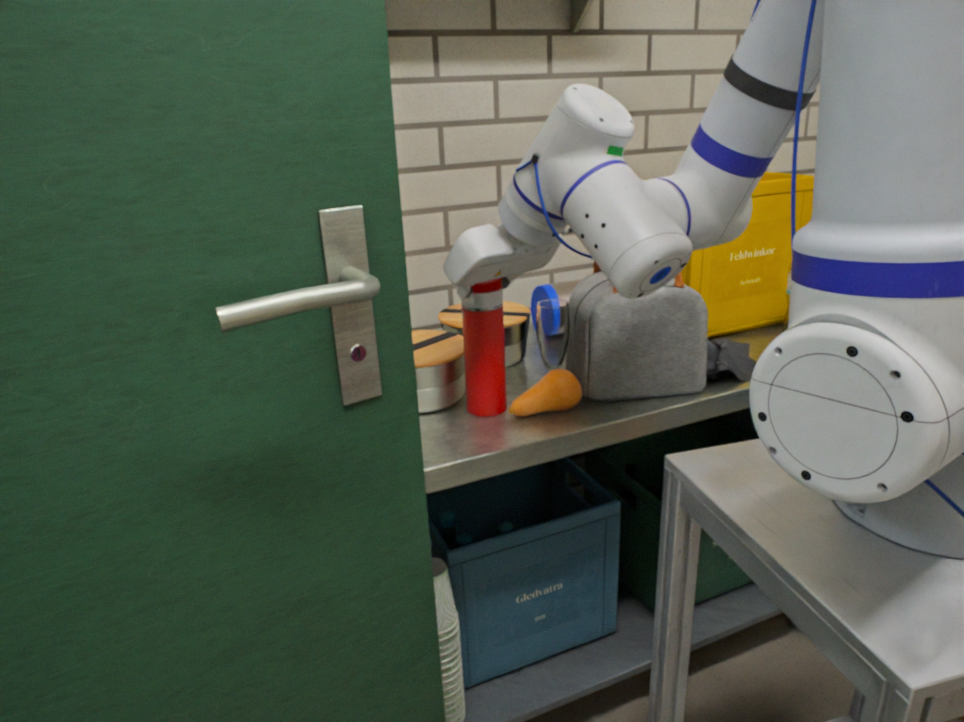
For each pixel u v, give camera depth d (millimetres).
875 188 492
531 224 865
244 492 588
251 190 522
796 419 565
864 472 526
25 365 468
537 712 1224
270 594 631
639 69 1444
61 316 473
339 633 689
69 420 494
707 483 814
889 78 467
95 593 539
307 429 605
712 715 1345
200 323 528
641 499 1382
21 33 418
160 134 476
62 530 512
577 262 1533
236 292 537
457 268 899
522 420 1046
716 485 808
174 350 522
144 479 536
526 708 1222
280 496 609
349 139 554
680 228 756
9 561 497
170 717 607
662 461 1671
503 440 986
